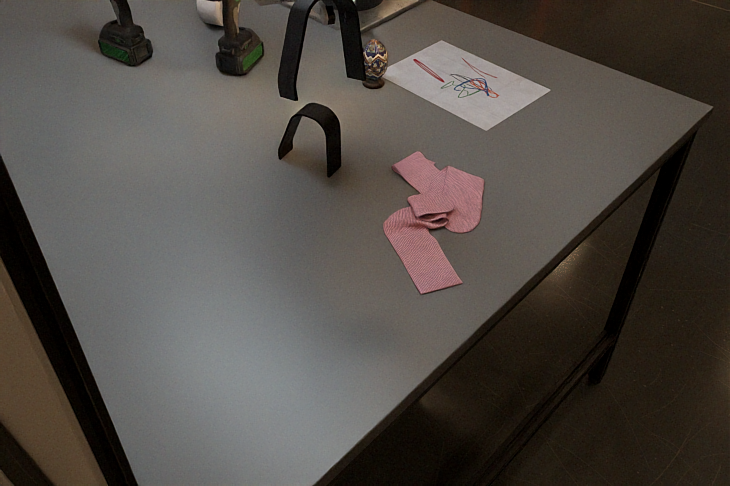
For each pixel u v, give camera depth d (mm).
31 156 1303
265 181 1254
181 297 1053
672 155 1413
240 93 1464
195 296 1055
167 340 994
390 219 1172
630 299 1786
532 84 1494
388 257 1116
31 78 1500
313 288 1067
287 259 1112
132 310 1034
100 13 1719
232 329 1009
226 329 1009
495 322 1087
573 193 1233
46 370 446
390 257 1116
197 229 1162
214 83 1491
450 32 1661
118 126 1374
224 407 915
